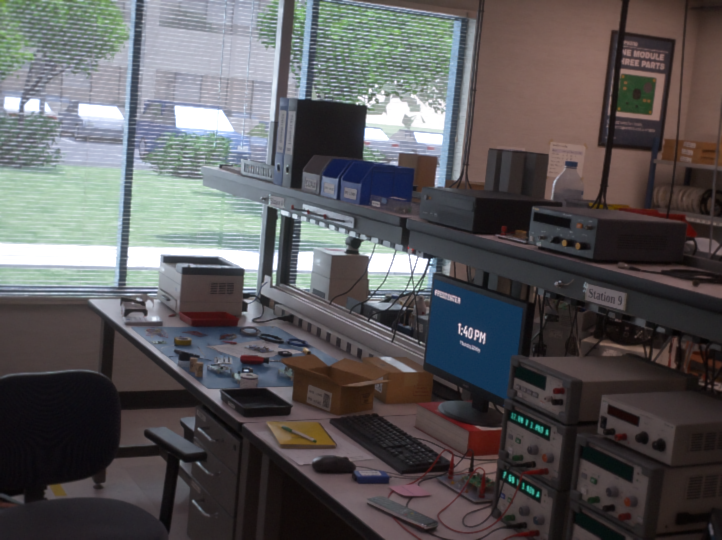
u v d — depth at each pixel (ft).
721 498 7.072
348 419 10.268
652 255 8.356
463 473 8.922
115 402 9.984
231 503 10.661
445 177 22.138
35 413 9.598
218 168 15.489
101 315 14.647
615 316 8.942
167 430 9.966
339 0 20.479
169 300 15.054
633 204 24.035
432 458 9.269
